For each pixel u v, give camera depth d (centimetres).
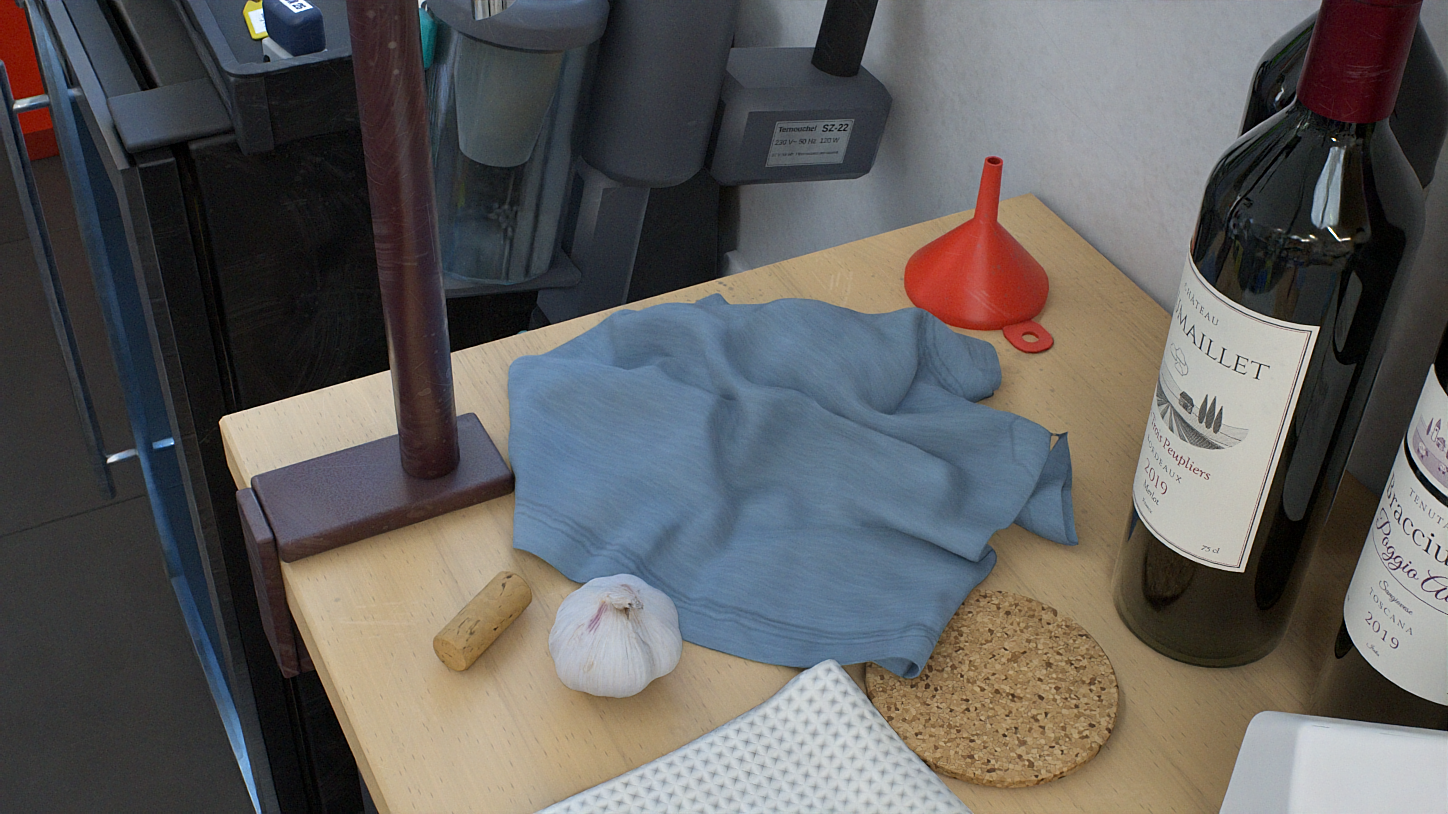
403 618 71.1
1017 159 98.3
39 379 222.3
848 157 106.4
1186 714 68.4
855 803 63.7
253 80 104.9
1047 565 74.5
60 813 171.2
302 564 73.3
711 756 65.1
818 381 78.5
